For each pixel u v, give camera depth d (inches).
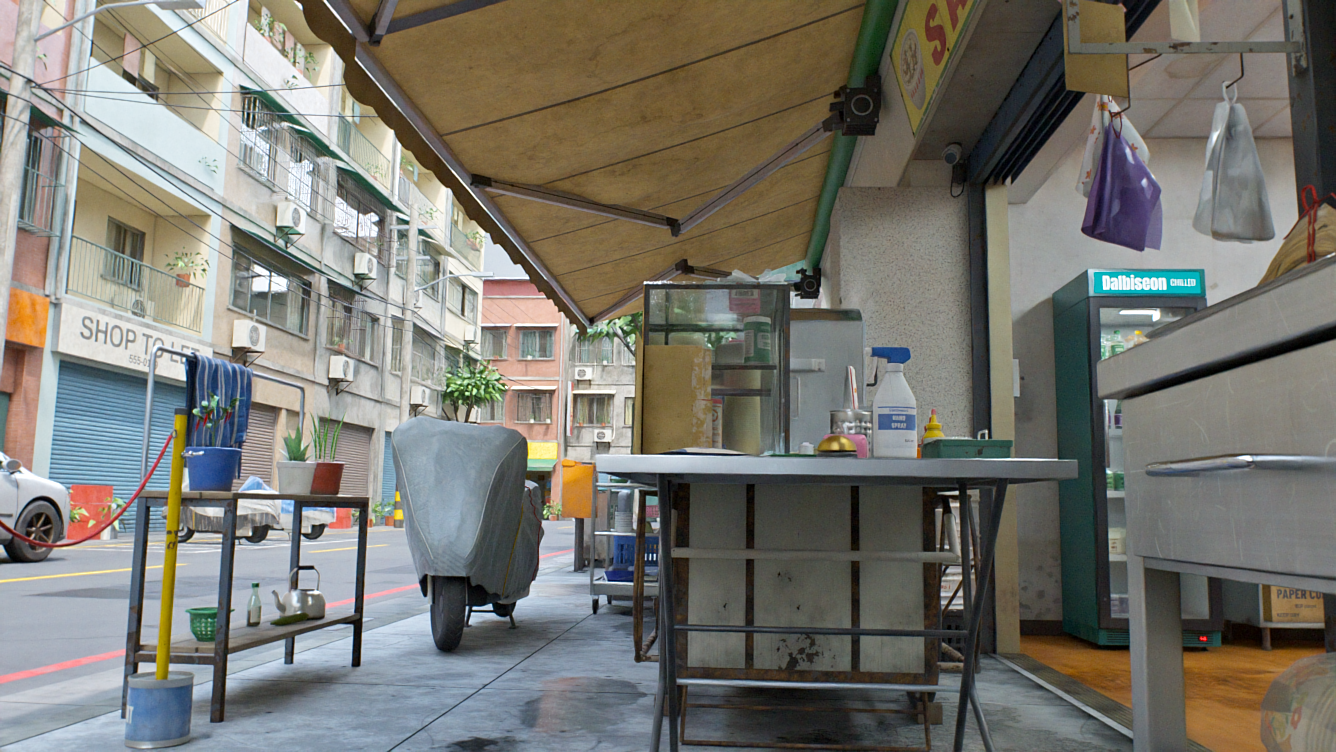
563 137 205.98
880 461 77.32
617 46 173.73
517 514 198.28
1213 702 141.96
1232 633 216.41
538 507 232.24
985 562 83.61
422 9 150.08
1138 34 149.26
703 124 220.22
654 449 101.10
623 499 480.52
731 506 114.18
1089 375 202.67
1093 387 200.86
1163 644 29.45
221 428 140.44
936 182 203.22
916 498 112.72
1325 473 19.54
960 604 170.34
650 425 101.45
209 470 125.18
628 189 246.10
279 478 150.63
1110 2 129.04
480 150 204.77
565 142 208.22
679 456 78.57
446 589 176.52
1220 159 79.31
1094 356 201.65
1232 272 226.85
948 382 197.36
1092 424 200.68
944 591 169.51
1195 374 26.02
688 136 226.18
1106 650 195.95
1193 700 143.41
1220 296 226.35
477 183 216.85
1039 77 153.03
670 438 101.12
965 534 96.76
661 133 217.11
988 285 199.26
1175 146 231.64
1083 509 205.59
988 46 153.54
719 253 329.10
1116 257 229.32
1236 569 24.07
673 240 303.43
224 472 126.27
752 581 112.79
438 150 196.82
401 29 154.07
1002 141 178.07
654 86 196.74
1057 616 219.99
